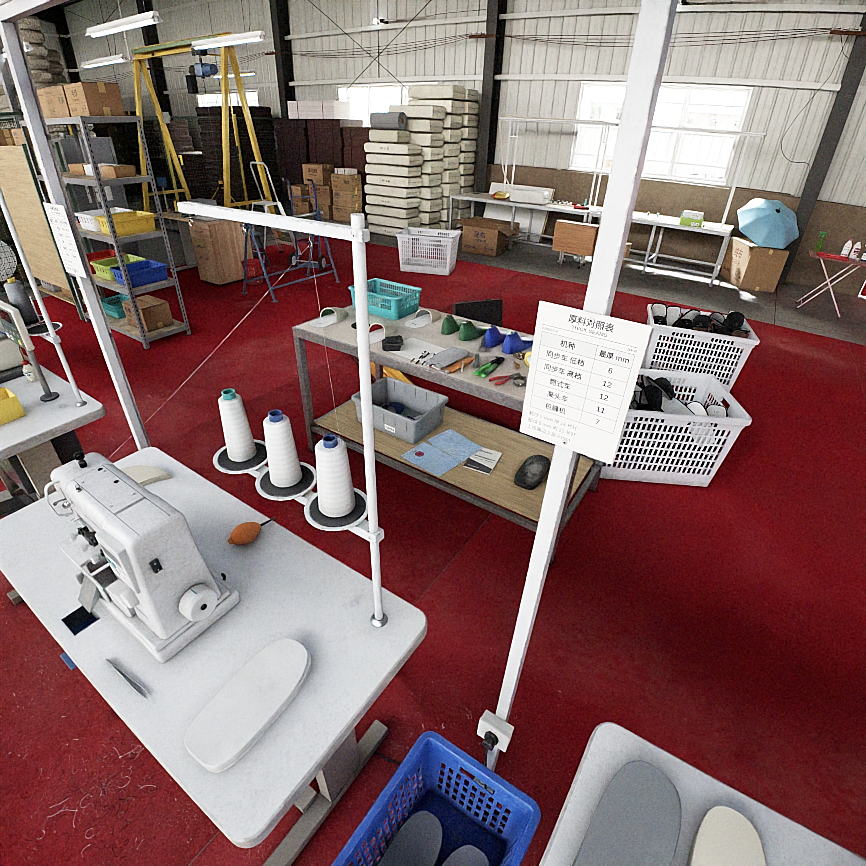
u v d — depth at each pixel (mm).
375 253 7371
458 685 1715
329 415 2889
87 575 1035
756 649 1858
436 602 2020
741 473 2866
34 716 1532
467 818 1362
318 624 1064
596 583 2130
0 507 2184
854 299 6477
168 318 4291
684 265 7599
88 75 14499
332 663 987
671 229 7604
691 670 1781
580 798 789
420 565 2188
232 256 5680
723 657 1828
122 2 12209
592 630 1925
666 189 7383
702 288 6452
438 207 8543
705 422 2455
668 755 849
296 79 10358
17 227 4626
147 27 11833
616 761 840
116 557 819
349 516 933
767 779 1454
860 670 1775
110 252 4534
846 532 2444
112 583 1017
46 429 1675
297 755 833
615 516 2509
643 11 432
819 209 6412
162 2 11439
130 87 13609
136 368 3782
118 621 1042
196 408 3287
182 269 6286
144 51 7117
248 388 3554
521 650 1006
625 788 773
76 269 1404
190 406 3307
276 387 3582
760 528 2458
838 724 1599
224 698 887
